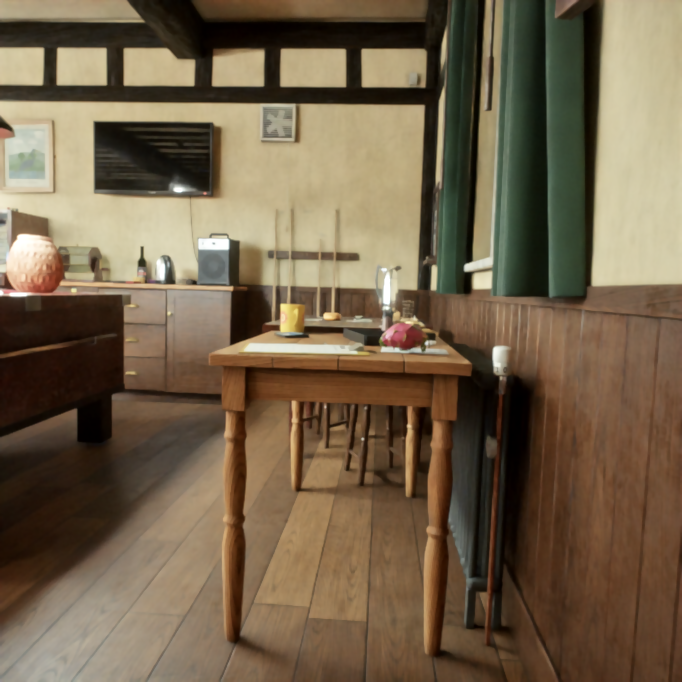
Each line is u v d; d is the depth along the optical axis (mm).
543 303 1371
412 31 4564
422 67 4601
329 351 1484
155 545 2048
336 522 2299
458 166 2447
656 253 835
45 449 3177
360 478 2733
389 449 2997
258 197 4777
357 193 4718
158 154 4694
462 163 2451
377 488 2710
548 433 1331
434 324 4250
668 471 780
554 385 1298
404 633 1565
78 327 2882
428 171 4653
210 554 1992
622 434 929
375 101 4632
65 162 4865
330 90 4650
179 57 4684
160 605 1666
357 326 2237
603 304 1000
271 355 1403
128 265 4900
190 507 2409
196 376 4445
